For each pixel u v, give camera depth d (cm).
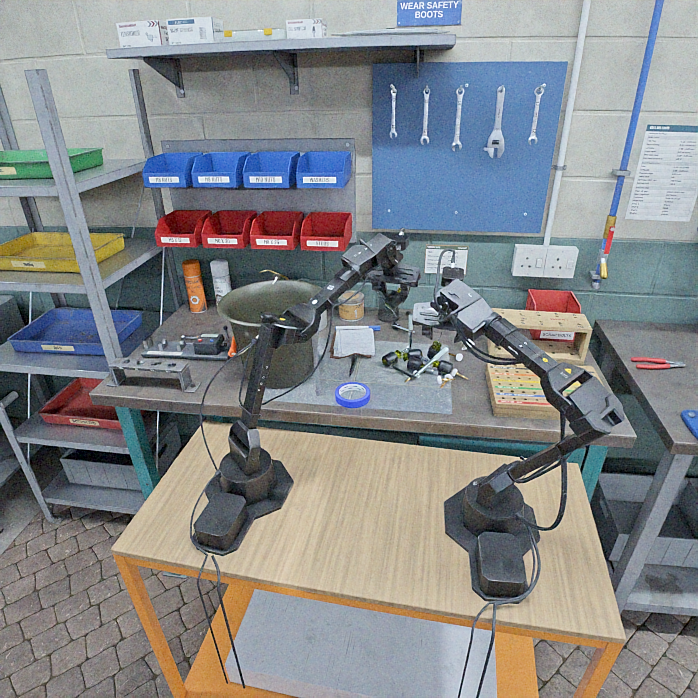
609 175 155.1
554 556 100.3
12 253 174.1
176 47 134.2
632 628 166.4
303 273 188.8
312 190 171.2
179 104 164.5
